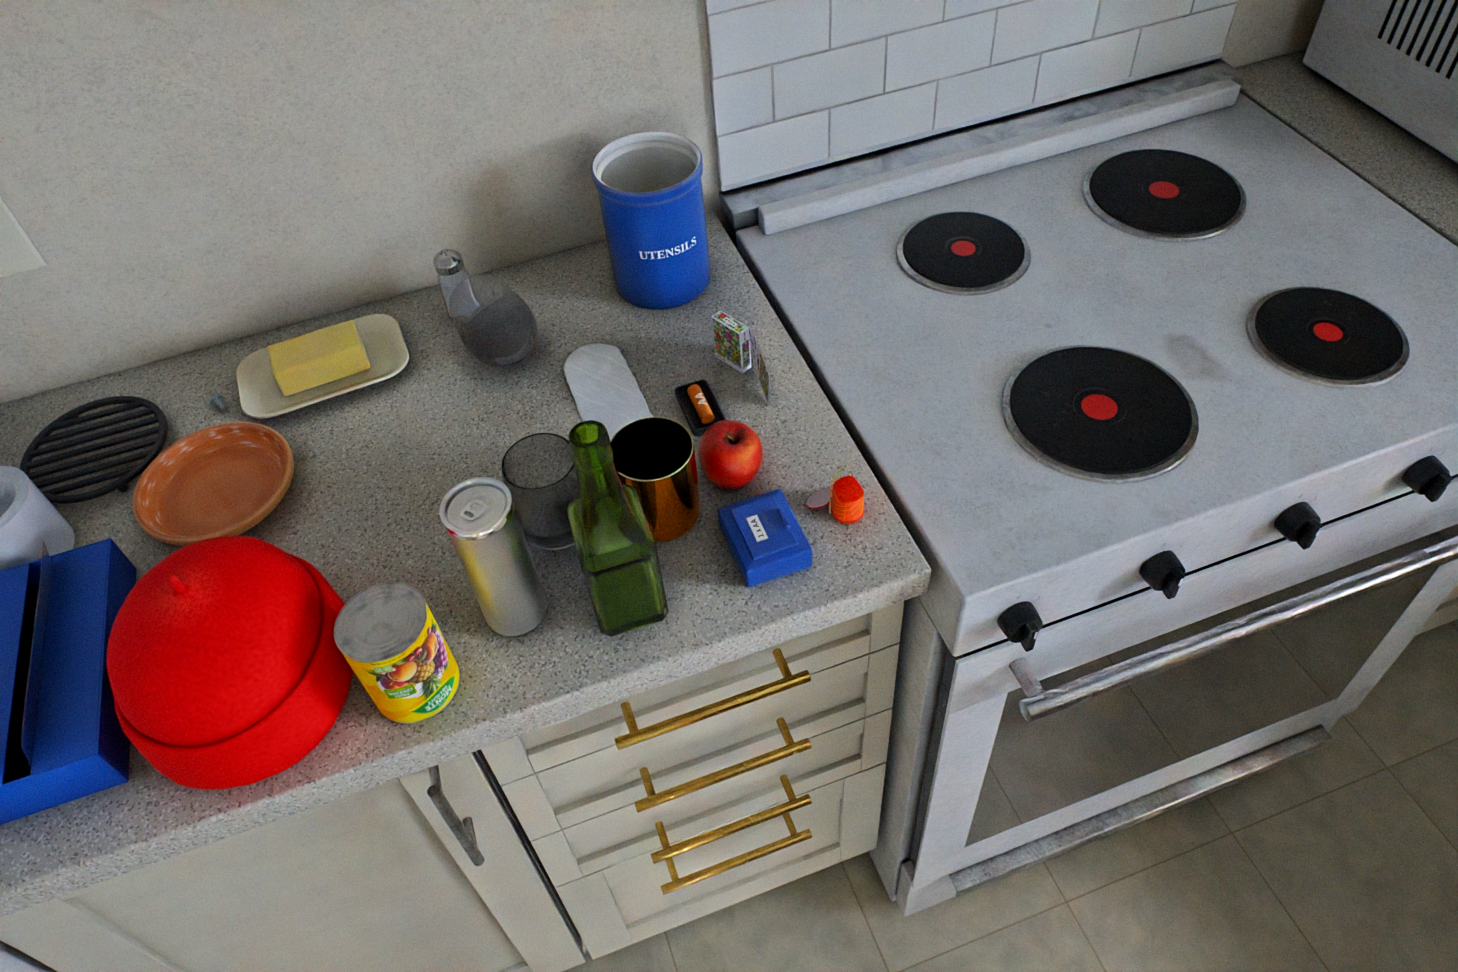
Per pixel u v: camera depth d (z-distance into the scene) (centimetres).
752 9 116.5
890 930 161.4
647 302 121.3
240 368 118.3
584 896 130.6
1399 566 107.0
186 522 104.4
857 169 133.8
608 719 103.7
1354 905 158.9
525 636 93.6
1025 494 99.9
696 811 126.1
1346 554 113.5
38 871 82.4
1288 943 156.1
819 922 162.9
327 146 112.1
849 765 130.0
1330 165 130.9
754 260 126.8
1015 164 135.2
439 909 121.0
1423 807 167.9
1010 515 98.4
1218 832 167.6
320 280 123.0
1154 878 163.7
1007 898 163.3
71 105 100.8
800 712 116.9
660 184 122.1
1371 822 166.9
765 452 106.2
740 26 117.4
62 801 85.8
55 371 119.7
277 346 116.2
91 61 98.7
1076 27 133.1
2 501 103.3
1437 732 175.9
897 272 123.2
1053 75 137.2
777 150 130.8
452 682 89.4
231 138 108.1
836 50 123.7
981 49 130.6
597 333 120.2
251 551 86.8
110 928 98.6
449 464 108.3
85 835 84.1
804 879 167.5
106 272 113.6
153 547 103.7
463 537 82.4
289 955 116.2
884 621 107.2
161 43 99.7
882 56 126.4
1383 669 148.2
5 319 113.4
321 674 86.3
